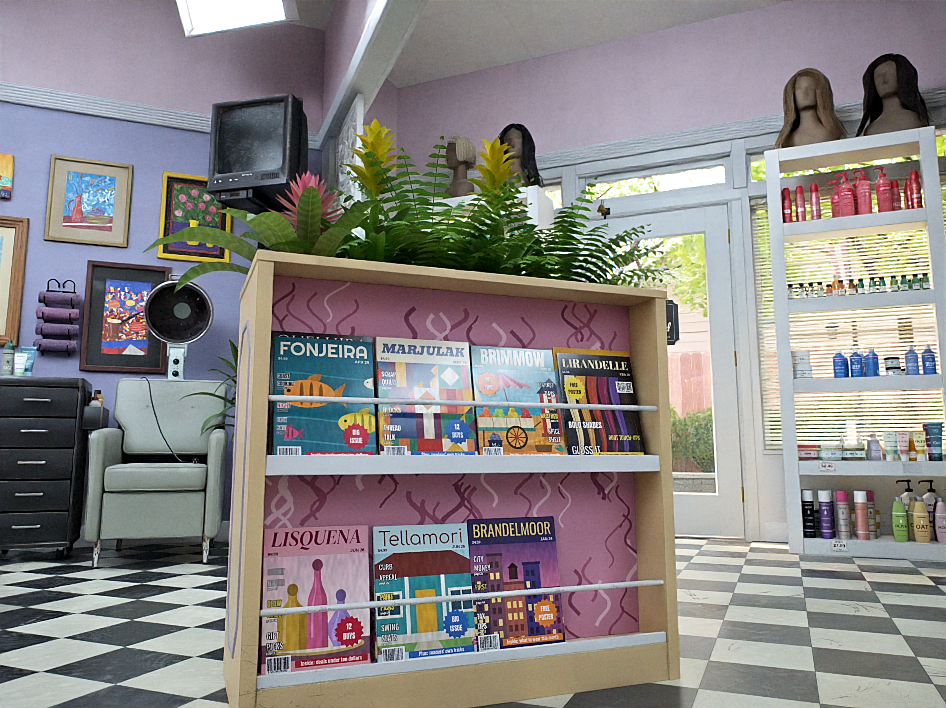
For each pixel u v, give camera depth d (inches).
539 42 196.83
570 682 60.20
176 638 77.98
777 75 177.64
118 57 171.04
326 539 57.98
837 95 171.58
